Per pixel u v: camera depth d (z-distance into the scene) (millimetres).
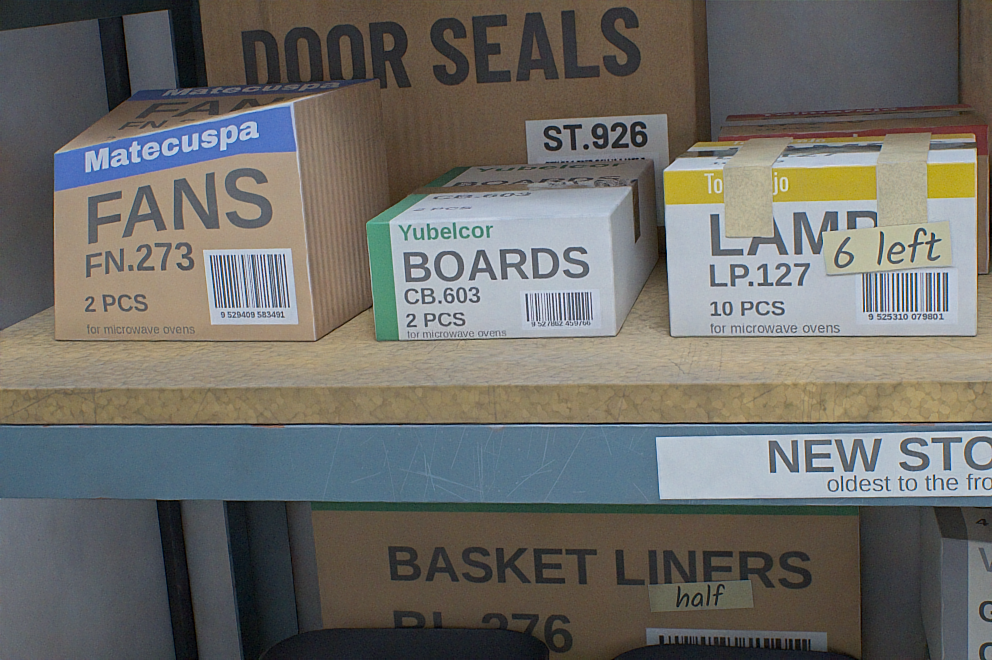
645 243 900
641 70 957
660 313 826
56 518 1107
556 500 720
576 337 787
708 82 1068
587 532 1115
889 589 1177
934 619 991
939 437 676
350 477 739
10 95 1056
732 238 755
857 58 1094
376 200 894
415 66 981
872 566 1176
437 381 725
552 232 776
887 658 1190
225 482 754
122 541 1203
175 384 752
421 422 725
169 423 753
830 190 737
